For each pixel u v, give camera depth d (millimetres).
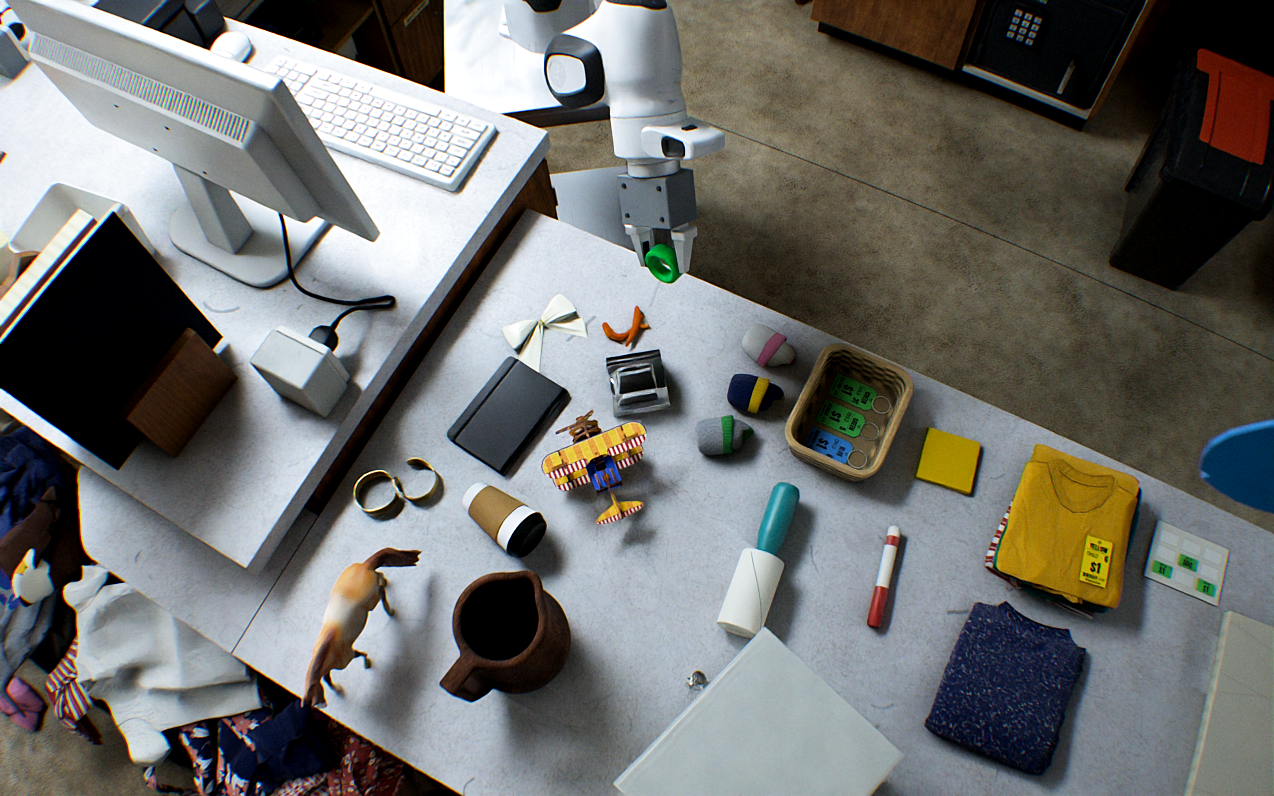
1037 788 1060
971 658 1107
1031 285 2339
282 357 1144
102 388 1077
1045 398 2205
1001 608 1151
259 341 1260
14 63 1494
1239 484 298
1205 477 305
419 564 1196
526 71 1582
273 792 1640
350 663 1142
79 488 1247
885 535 1200
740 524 1210
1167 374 2226
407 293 1286
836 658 1135
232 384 1230
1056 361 2246
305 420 1208
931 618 1153
